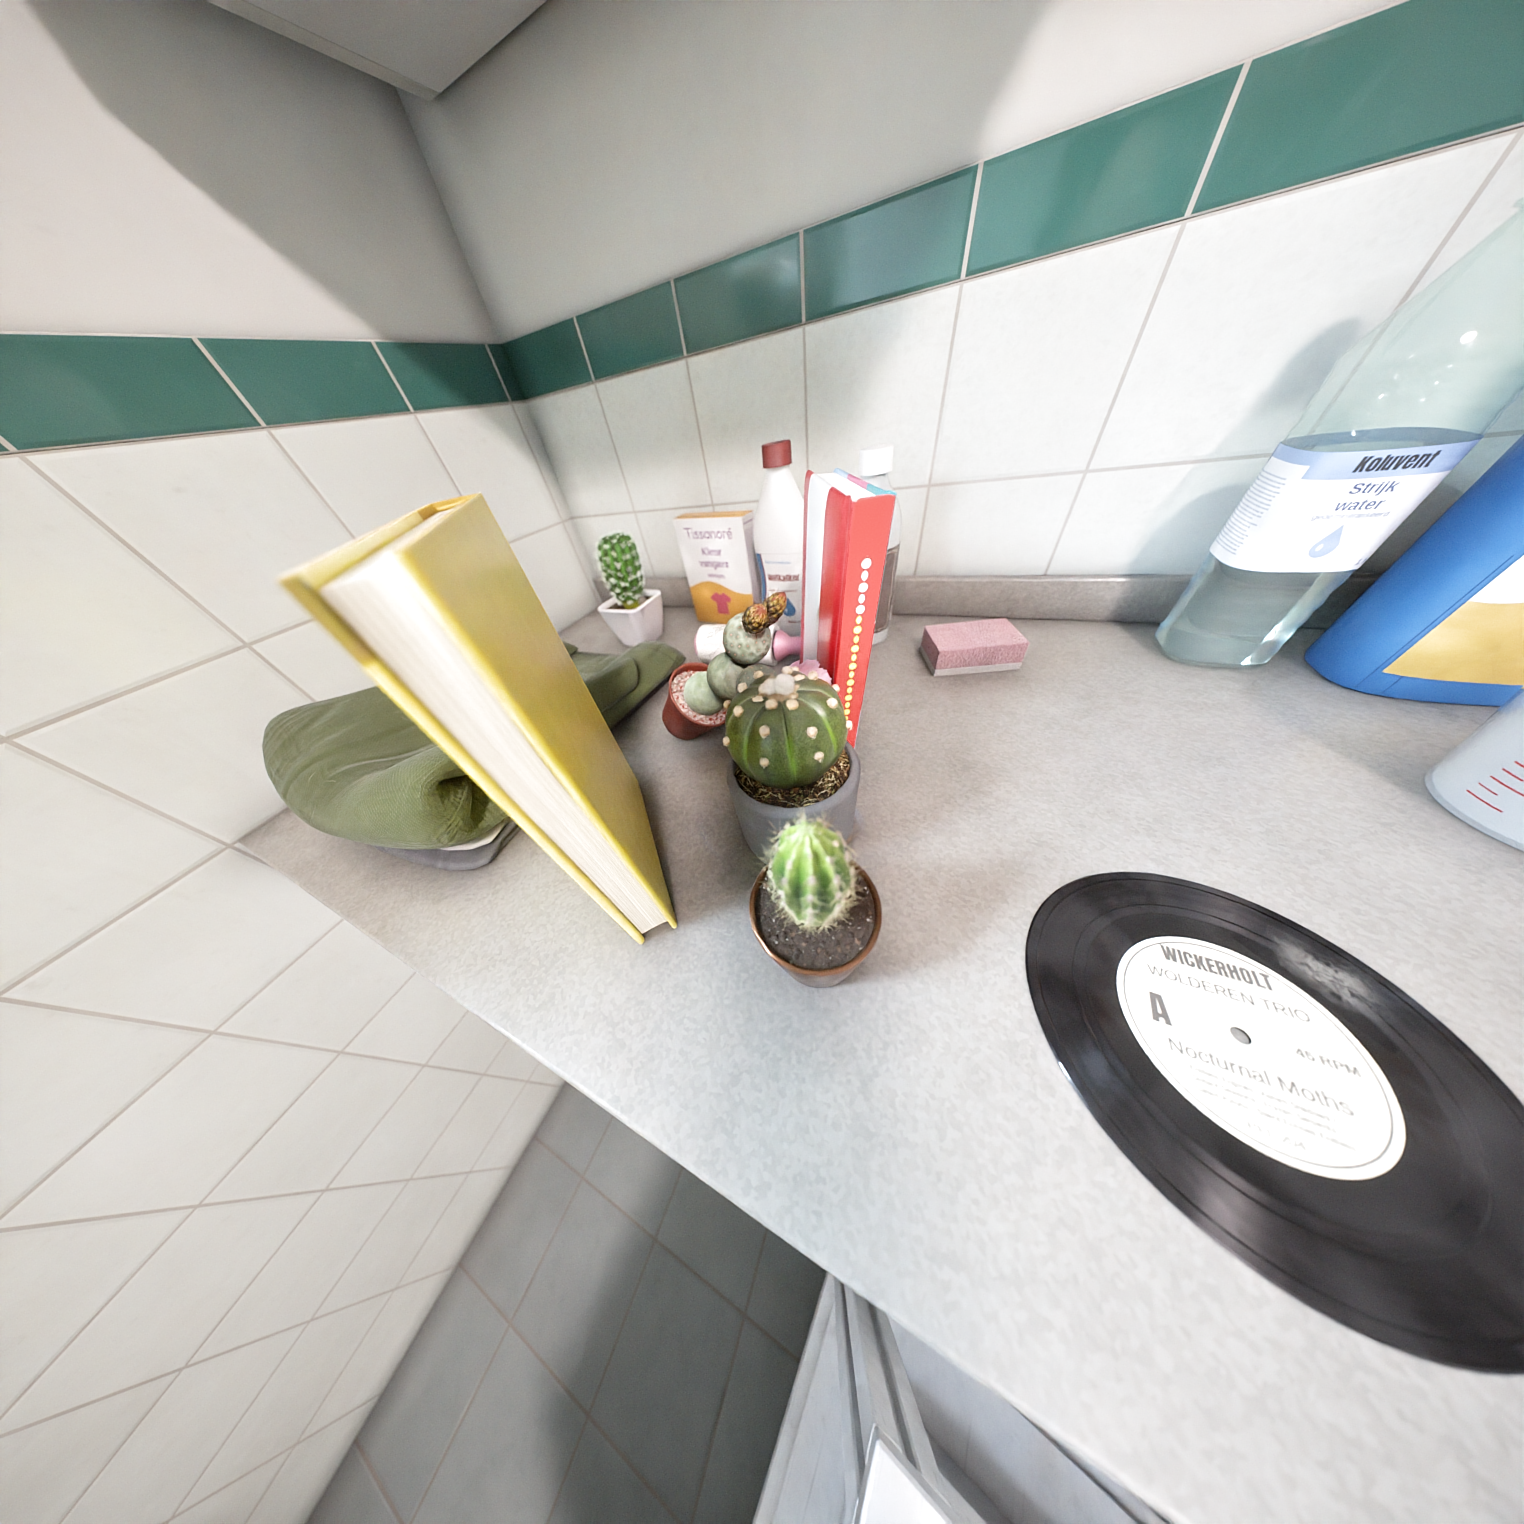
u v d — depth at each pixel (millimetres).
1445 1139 147
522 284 464
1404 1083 159
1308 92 233
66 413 277
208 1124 408
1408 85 222
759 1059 197
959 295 336
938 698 388
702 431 489
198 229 312
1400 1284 127
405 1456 606
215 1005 397
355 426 407
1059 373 344
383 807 262
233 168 321
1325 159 243
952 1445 479
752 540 498
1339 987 183
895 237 329
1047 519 415
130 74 278
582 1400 619
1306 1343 123
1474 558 253
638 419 510
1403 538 331
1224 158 255
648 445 527
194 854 366
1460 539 259
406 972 558
